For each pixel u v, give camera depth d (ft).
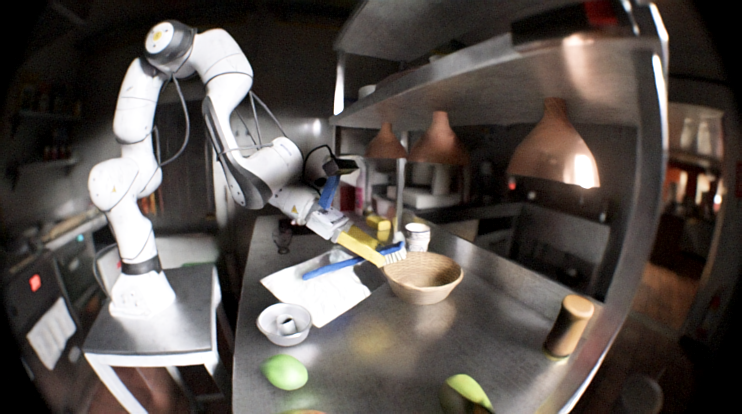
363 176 4.316
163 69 1.046
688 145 4.458
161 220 4.575
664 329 2.237
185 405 2.176
